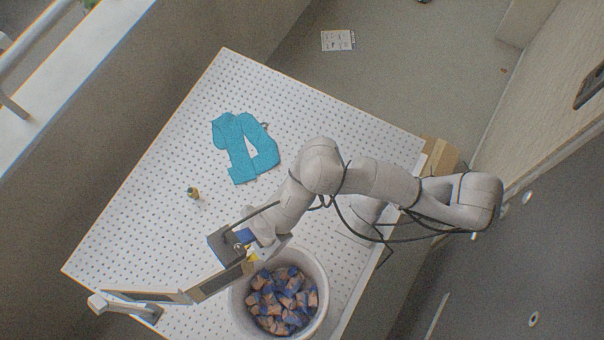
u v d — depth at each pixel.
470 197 0.793
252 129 1.627
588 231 0.695
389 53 2.604
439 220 0.817
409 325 1.685
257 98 1.686
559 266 0.730
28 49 1.186
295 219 0.827
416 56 2.594
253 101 1.682
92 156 1.583
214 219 1.512
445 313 1.275
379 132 1.627
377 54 2.602
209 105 1.677
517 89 2.102
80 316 2.065
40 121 1.298
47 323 1.837
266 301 1.328
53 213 1.538
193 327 1.383
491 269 1.077
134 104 1.659
